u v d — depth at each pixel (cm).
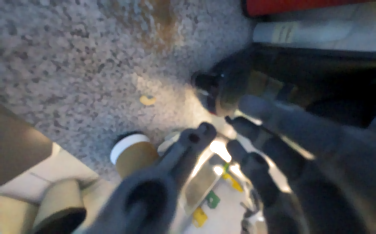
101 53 12.9
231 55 31.8
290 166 5.5
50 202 75.4
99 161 17.8
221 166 86.2
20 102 10.4
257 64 33.6
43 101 11.4
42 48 10.1
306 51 27.1
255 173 7.0
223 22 24.4
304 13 31.7
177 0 16.2
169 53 18.6
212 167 95.1
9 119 46.3
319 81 25.8
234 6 24.7
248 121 7.9
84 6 10.7
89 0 10.8
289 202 5.5
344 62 21.9
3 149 48.3
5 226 64.0
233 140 8.9
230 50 30.4
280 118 5.6
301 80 28.0
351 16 26.8
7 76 9.5
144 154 15.9
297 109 5.2
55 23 10.0
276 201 5.7
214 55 26.7
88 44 11.9
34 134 52.8
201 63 24.8
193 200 78.4
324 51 25.7
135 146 16.8
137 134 19.3
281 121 5.4
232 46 30.3
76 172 94.4
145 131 21.7
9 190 71.5
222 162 82.1
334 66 23.0
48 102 11.6
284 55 28.1
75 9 10.5
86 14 11.0
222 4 22.2
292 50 28.9
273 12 24.3
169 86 21.3
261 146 7.3
